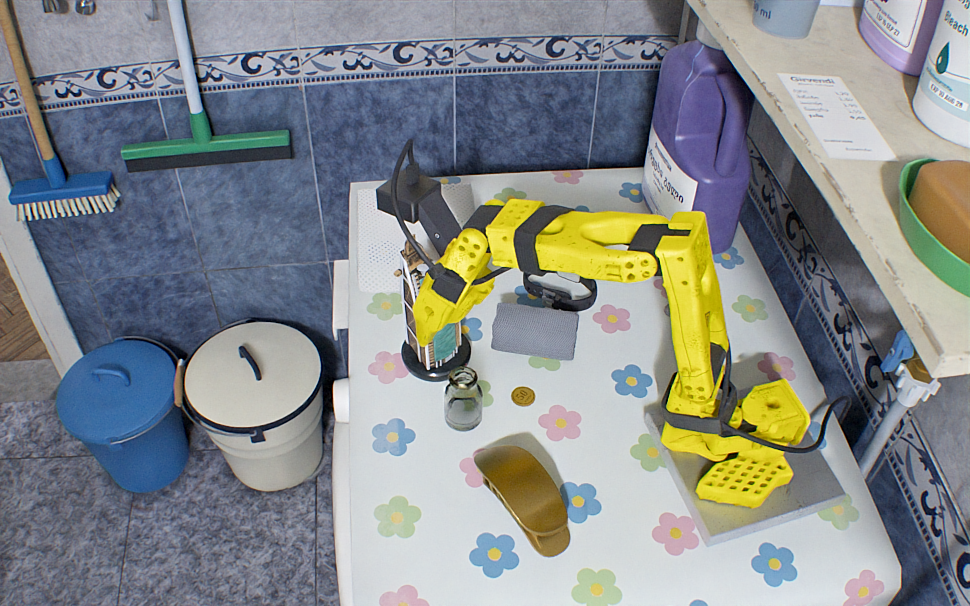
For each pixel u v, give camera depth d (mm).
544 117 1449
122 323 1677
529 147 1492
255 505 1666
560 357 806
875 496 854
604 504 715
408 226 976
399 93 1379
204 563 1563
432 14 1282
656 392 806
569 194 1028
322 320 1743
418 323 720
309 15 1255
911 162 495
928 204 461
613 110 1453
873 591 661
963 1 504
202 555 1576
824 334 962
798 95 603
